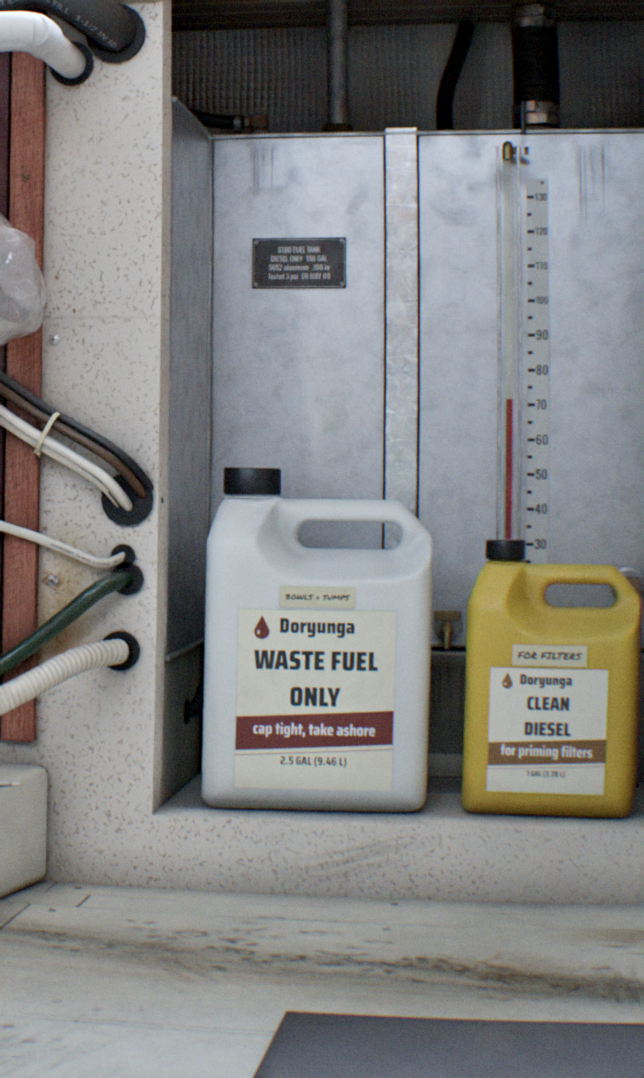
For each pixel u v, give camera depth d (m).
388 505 2.051
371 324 2.260
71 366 2.034
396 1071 1.317
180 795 2.098
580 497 2.181
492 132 2.233
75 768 2.002
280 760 1.984
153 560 1.996
